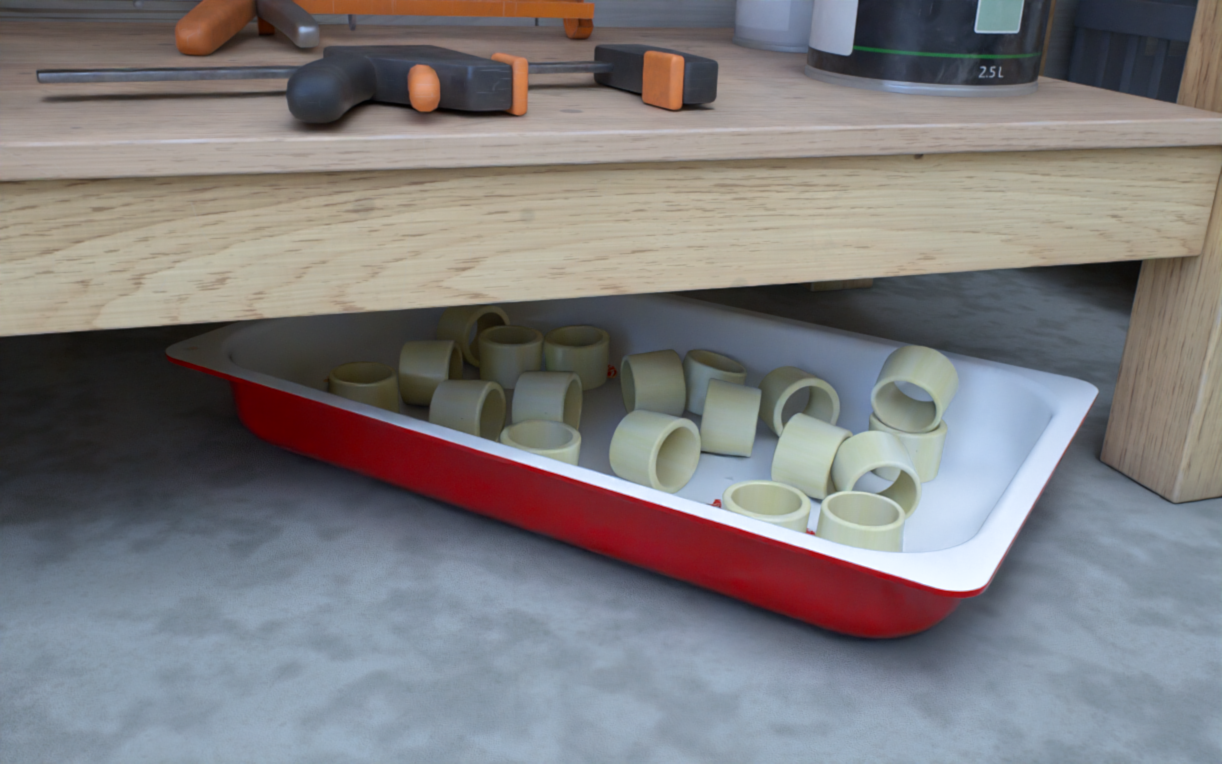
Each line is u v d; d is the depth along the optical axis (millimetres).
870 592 588
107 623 609
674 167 605
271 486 756
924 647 618
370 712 551
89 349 967
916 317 1131
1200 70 733
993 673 599
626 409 873
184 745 524
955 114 671
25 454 785
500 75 589
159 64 732
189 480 760
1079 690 588
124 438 814
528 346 900
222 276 550
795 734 548
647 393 841
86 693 555
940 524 734
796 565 600
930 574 557
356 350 928
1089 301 1202
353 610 629
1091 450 859
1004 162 670
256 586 647
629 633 619
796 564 599
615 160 585
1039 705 576
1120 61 1315
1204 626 647
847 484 712
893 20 733
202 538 692
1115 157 694
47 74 579
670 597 653
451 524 720
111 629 604
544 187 586
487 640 608
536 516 682
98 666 575
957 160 659
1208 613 660
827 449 734
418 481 722
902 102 707
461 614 629
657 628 624
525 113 603
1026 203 685
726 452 806
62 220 519
